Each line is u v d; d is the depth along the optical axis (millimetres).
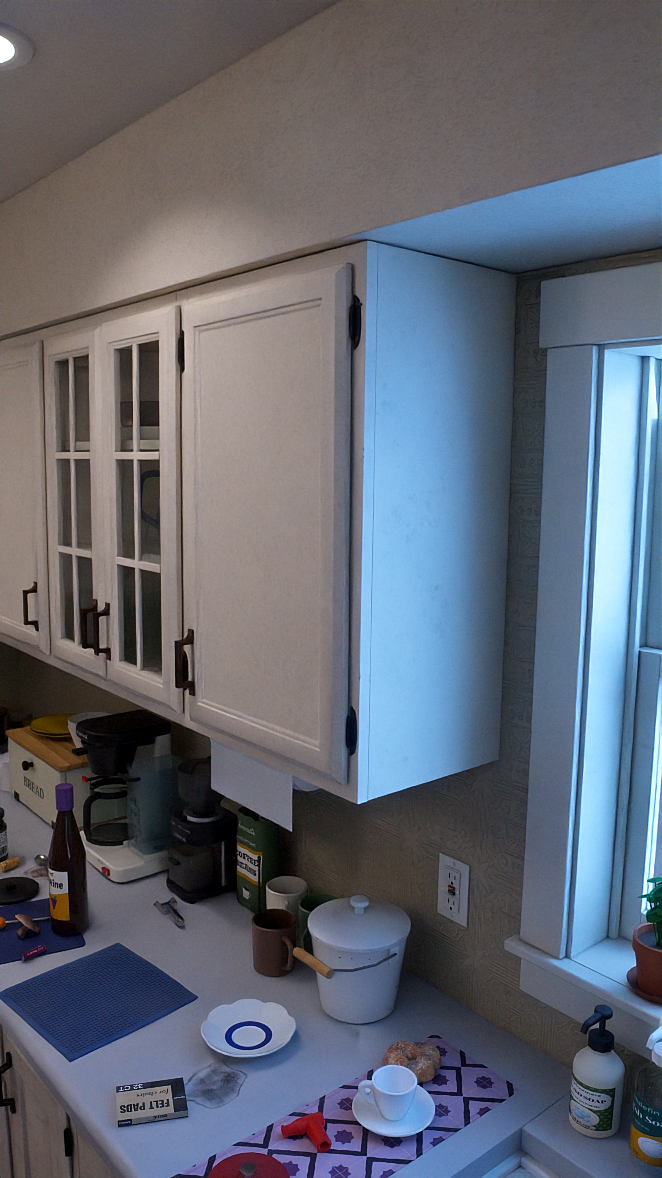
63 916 1733
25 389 2024
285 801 1638
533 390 1339
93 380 1735
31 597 2086
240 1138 1220
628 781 1386
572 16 860
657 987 1247
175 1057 1392
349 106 1117
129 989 1571
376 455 1200
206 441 1451
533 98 905
